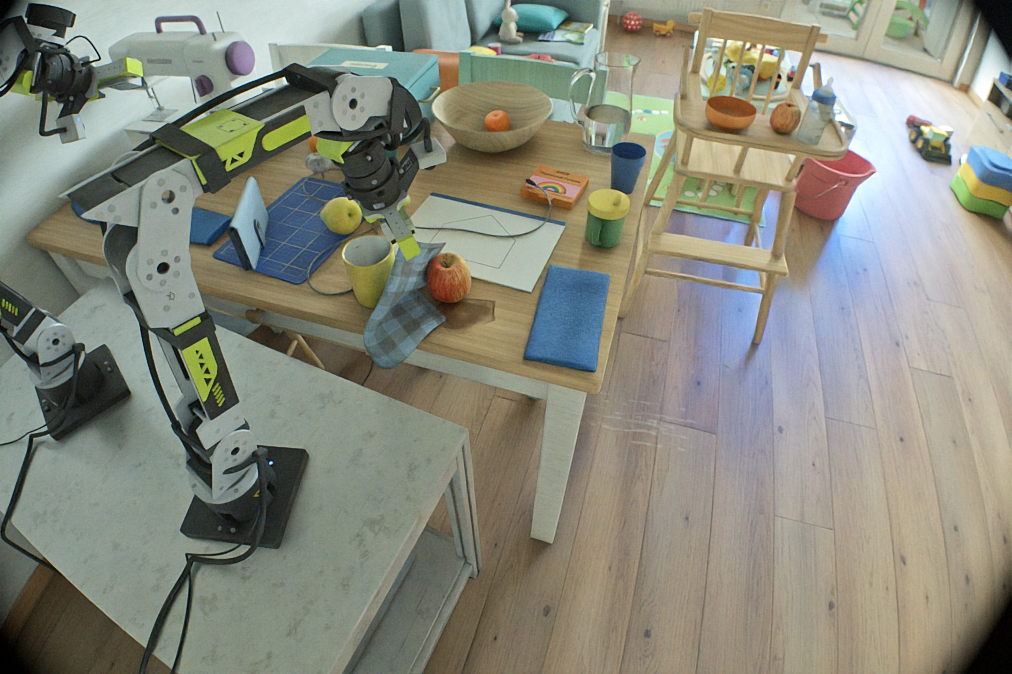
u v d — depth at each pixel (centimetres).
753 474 142.1
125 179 38.6
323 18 183.6
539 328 79.3
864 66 368.6
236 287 87.9
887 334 177.1
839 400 158.3
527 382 85.0
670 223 222.4
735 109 130.1
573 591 122.4
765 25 141.2
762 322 169.0
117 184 37.9
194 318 46.8
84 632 112.3
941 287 194.2
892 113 309.1
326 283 88.2
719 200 233.4
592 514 135.6
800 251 209.3
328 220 92.4
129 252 39.6
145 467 71.4
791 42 141.6
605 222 89.1
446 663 111.8
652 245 157.3
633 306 188.2
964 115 318.0
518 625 117.3
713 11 141.8
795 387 162.2
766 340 176.1
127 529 64.9
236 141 42.2
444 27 214.2
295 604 59.2
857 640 110.5
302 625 57.6
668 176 247.5
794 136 124.6
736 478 141.5
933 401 156.5
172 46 99.5
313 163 103.8
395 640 102.3
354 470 71.4
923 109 317.9
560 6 283.2
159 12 119.4
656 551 128.4
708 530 131.6
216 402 53.3
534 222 98.5
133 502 67.6
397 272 74.6
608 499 138.3
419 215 100.5
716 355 171.8
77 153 109.7
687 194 236.7
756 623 115.3
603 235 91.3
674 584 122.6
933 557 122.2
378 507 67.7
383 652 100.7
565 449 93.0
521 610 119.6
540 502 113.5
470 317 82.1
